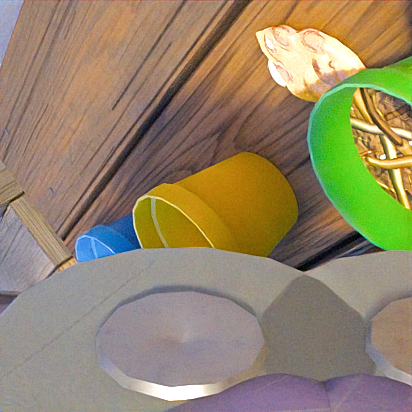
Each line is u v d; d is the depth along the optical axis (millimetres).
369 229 408
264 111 548
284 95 525
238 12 532
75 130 756
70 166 804
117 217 790
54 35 692
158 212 586
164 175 685
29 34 723
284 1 480
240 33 523
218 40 546
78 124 746
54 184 855
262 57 520
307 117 520
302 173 554
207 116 597
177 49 579
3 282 1242
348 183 415
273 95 532
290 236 602
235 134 584
